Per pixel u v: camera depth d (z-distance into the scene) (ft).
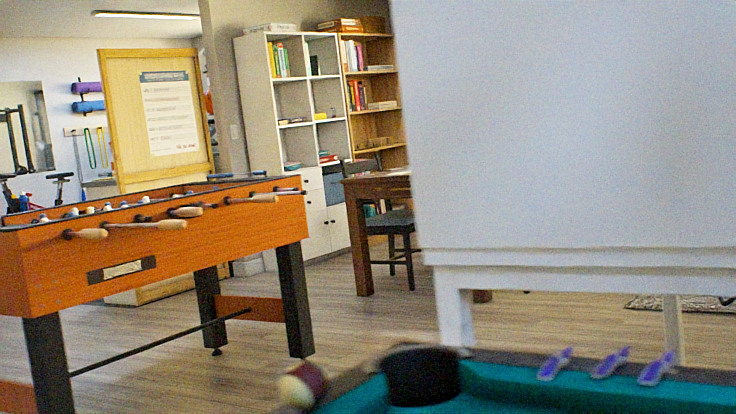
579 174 3.643
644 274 3.596
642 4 3.364
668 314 7.583
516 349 11.865
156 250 9.925
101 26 26.021
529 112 3.736
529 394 3.123
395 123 24.730
